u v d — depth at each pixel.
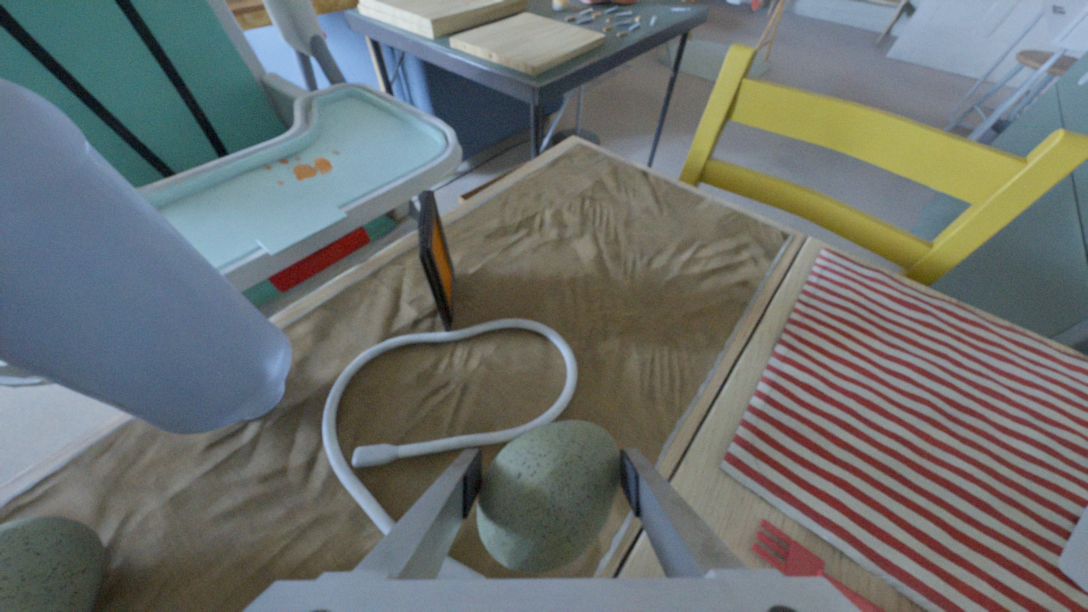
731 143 2.030
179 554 0.226
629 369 0.317
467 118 1.557
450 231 0.417
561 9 1.011
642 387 0.307
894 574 0.233
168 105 0.577
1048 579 0.232
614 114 2.188
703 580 0.068
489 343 0.327
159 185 0.416
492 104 1.623
